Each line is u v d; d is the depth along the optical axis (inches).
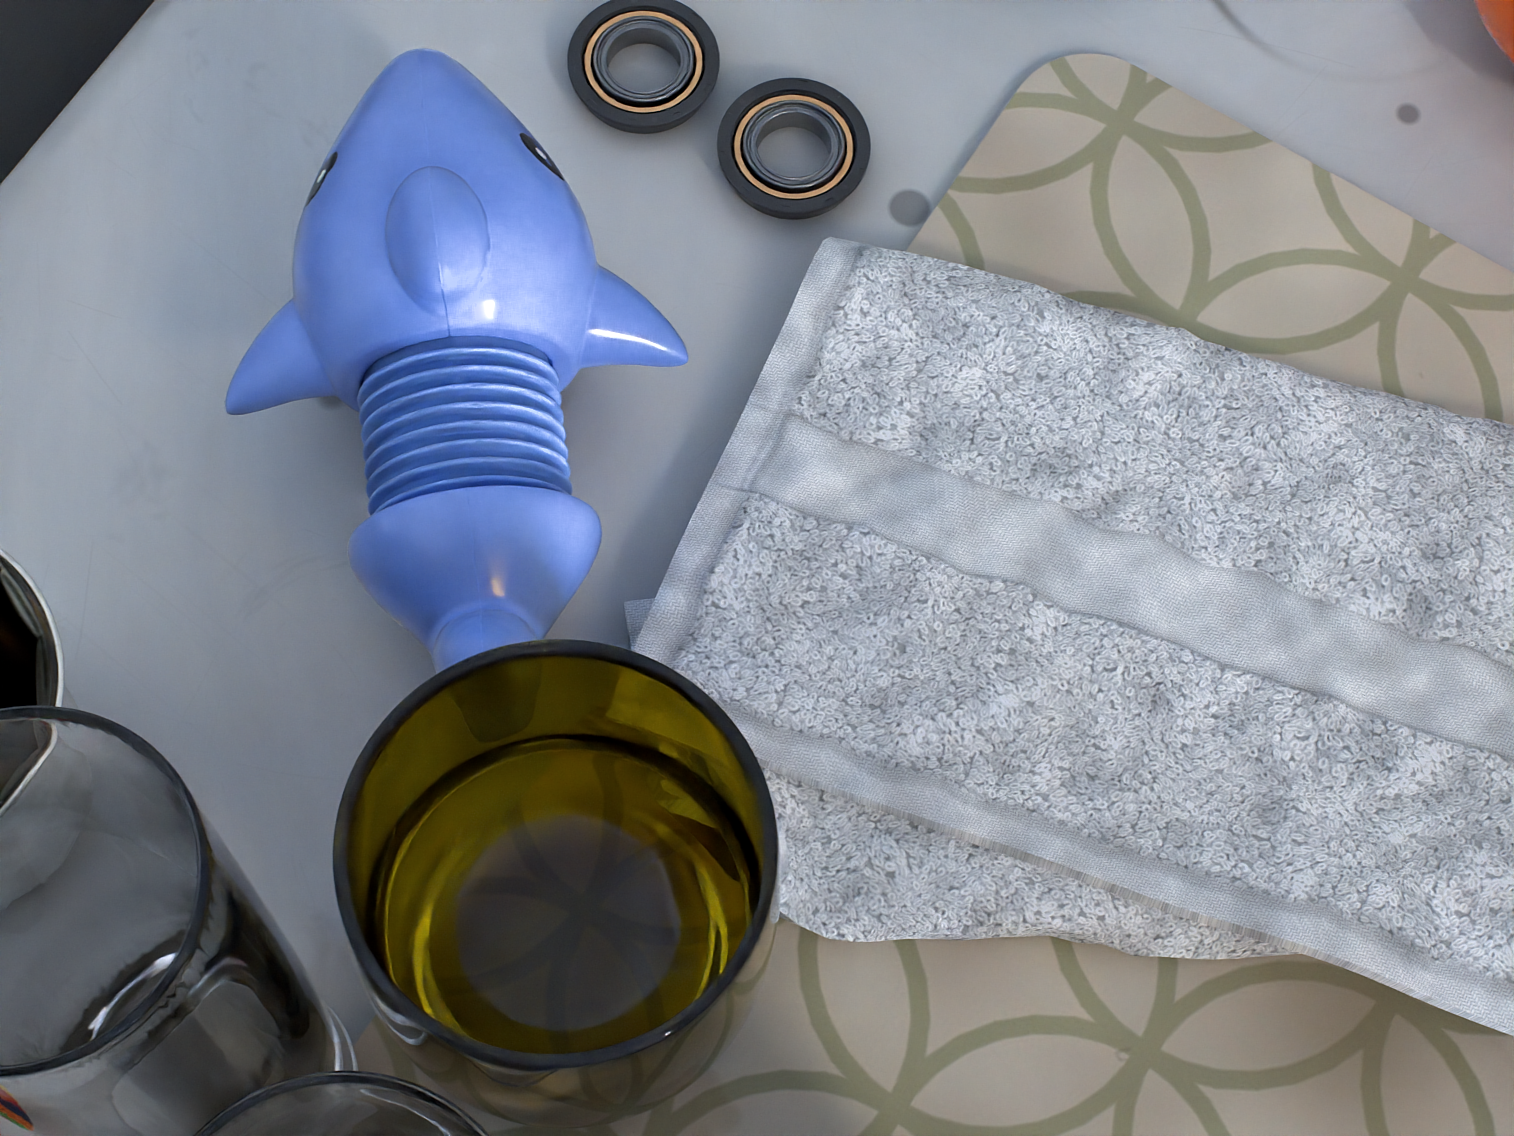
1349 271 23.96
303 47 24.55
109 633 22.57
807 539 22.46
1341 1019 21.64
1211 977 21.73
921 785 21.68
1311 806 21.72
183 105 24.31
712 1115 21.23
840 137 24.06
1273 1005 21.66
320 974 21.63
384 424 21.28
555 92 24.47
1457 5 25.07
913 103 24.54
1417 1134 21.34
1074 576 22.38
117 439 23.17
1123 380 23.00
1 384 23.32
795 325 23.26
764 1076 21.34
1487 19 23.82
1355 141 24.55
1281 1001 21.68
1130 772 21.81
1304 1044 21.56
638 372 23.54
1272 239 24.05
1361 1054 21.55
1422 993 21.04
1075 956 21.75
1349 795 21.77
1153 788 21.77
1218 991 21.69
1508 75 24.83
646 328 22.14
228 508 22.98
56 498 22.97
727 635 22.13
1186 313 23.77
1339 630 22.30
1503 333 23.79
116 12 33.10
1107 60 24.63
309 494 23.05
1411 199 24.36
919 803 21.61
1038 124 24.38
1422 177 24.44
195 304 23.63
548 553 20.83
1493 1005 21.10
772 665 22.04
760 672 22.02
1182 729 21.97
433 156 21.29
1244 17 24.96
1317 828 21.62
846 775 21.71
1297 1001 21.68
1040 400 23.03
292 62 24.49
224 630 22.61
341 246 21.21
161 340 23.50
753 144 24.04
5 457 23.08
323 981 21.61
